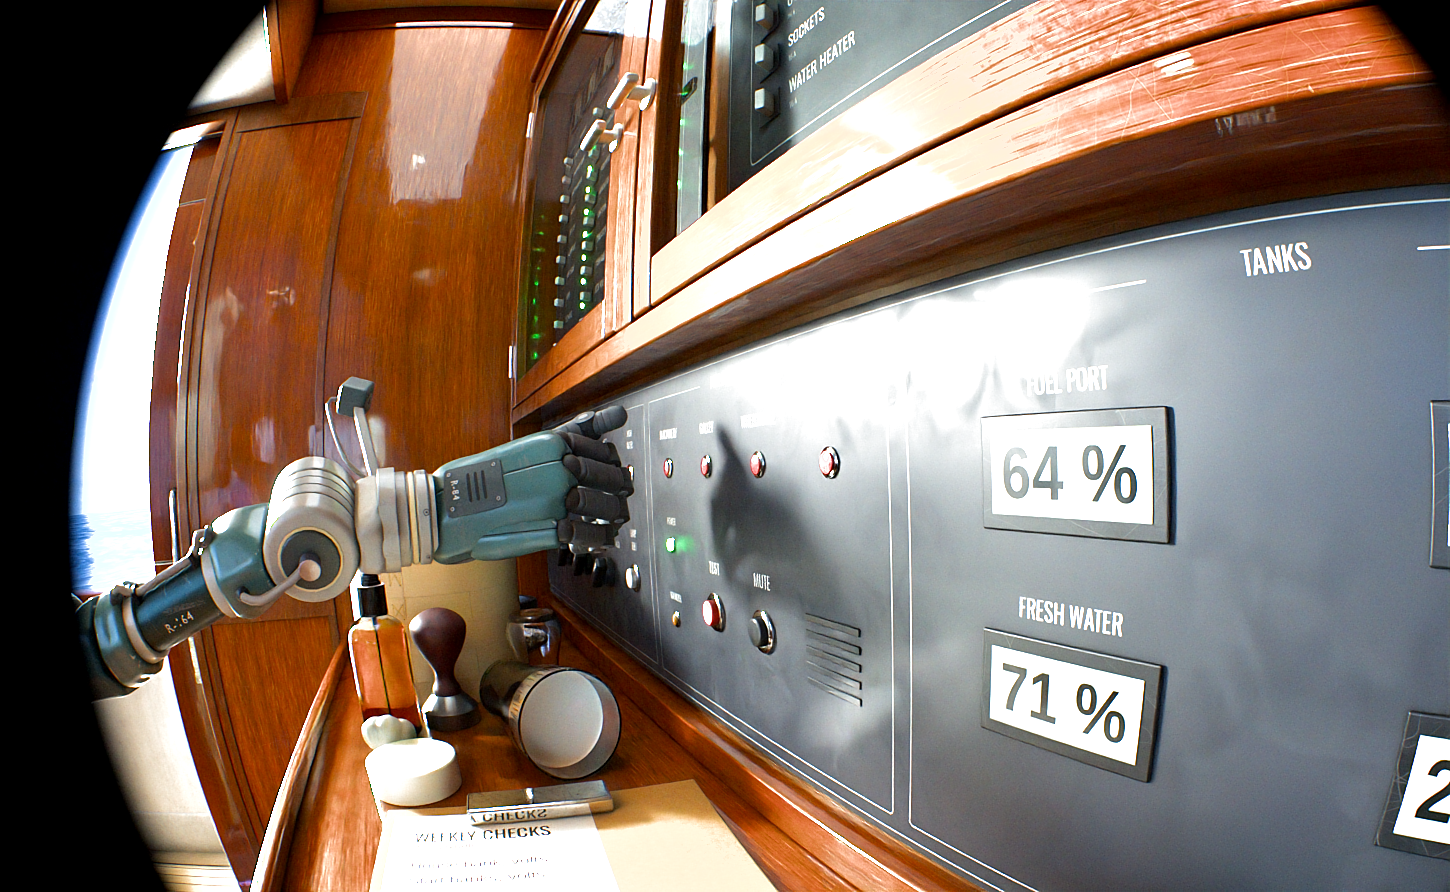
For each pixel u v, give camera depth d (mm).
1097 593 219
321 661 884
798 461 375
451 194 959
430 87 897
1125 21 131
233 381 771
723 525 461
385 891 270
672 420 529
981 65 177
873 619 328
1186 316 181
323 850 301
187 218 699
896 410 303
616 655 705
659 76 416
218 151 667
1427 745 115
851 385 329
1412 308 117
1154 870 195
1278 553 162
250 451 801
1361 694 137
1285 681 159
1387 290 123
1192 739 187
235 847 790
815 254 261
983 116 181
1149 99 131
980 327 256
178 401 703
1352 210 126
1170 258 182
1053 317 226
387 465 947
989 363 254
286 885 251
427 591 579
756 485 418
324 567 324
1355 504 140
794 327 369
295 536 305
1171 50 125
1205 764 182
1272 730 162
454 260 979
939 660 290
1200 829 181
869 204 229
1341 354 139
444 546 380
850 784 354
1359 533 139
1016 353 242
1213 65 113
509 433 1061
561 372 682
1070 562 229
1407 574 126
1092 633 222
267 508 328
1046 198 188
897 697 316
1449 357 109
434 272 962
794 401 374
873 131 225
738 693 463
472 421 1024
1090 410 215
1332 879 136
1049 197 187
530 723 466
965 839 279
